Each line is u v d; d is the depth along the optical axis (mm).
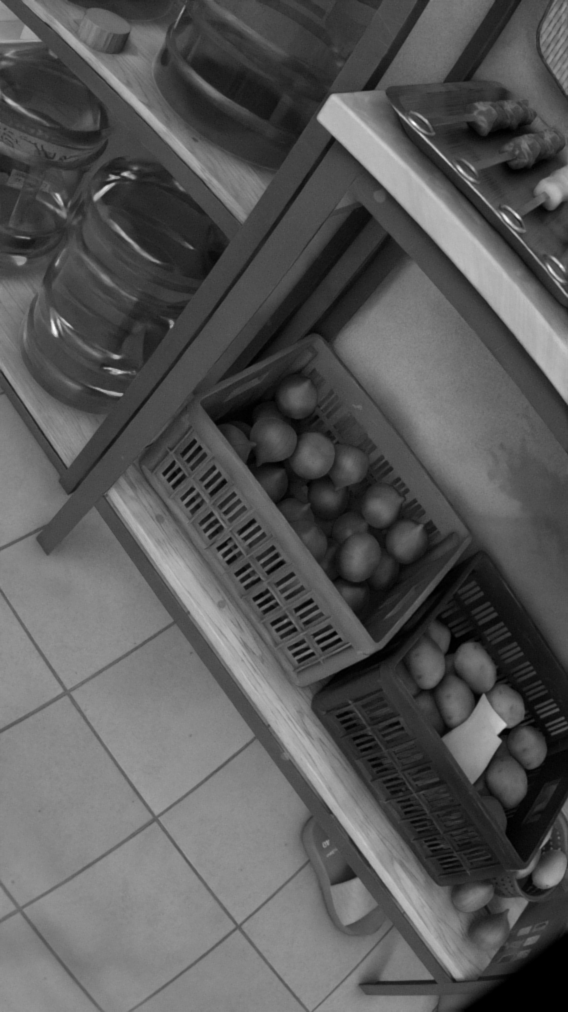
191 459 996
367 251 1065
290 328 1221
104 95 973
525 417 885
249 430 1040
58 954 731
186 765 977
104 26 970
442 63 885
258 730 843
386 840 718
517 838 623
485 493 956
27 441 1306
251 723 852
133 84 955
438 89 641
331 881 841
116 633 1108
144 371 1033
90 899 800
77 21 1027
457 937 606
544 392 491
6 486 1235
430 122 562
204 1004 692
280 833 917
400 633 832
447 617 939
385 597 971
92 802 908
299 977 731
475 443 962
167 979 720
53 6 1043
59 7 1047
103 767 950
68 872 825
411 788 701
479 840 645
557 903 675
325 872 852
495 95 751
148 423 904
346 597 908
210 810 930
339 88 691
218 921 798
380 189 587
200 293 917
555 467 850
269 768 996
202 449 924
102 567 1182
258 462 993
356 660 763
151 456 997
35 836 855
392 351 1063
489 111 627
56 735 970
